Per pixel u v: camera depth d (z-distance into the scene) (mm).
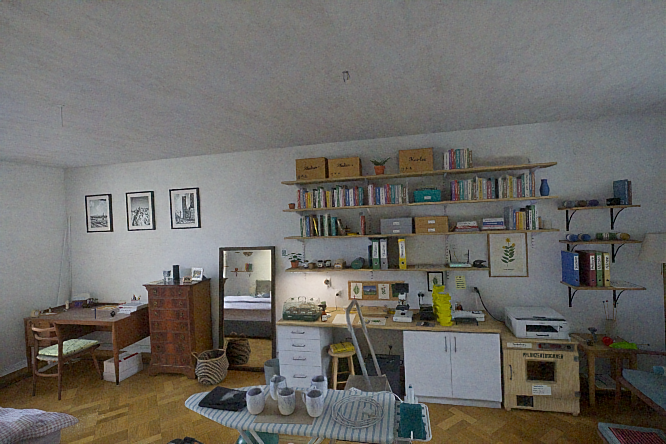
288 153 3900
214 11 1329
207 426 2875
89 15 1319
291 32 1503
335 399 1643
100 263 4559
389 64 1867
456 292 3509
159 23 1392
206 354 3814
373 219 3690
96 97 2155
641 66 2047
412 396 1416
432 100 2499
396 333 3662
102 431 2870
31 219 4245
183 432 2807
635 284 3140
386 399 1622
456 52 1761
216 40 1542
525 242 3328
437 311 3085
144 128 2892
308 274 3878
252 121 2828
